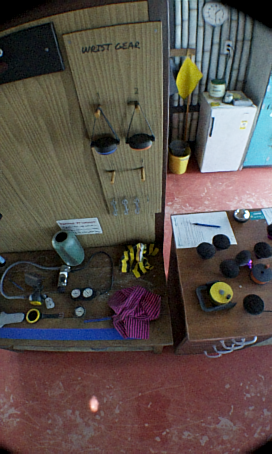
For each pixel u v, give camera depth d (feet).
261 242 3.130
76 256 3.668
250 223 3.618
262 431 4.030
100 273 3.850
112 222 3.582
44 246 4.175
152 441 4.264
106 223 3.603
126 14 1.437
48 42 1.533
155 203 3.158
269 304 2.827
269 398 4.438
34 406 4.861
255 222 3.619
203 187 8.510
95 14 1.429
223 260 3.286
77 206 3.254
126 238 3.979
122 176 2.742
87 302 3.570
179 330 3.931
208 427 4.298
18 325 3.447
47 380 5.208
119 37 1.550
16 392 5.069
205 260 3.319
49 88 1.899
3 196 3.046
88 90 1.897
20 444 4.311
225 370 4.950
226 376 4.870
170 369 5.118
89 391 4.998
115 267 3.888
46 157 2.537
